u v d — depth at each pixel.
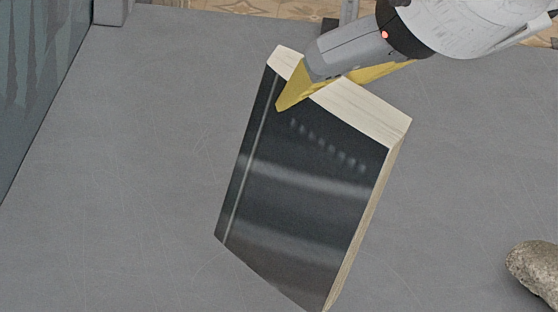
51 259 1.217
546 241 1.184
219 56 1.588
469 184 1.349
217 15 1.690
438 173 1.366
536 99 1.516
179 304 1.163
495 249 1.248
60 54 1.492
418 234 1.267
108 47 1.601
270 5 3.878
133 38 1.624
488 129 1.451
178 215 1.286
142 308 1.156
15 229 1.258
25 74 1.331
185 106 1.477
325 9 3.866
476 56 0.845
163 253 1.230
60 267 1.206
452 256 1.236
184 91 1.508
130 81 1.525
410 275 1.208
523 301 1.177
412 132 1.440
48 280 1.189
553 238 1.266
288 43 1.624
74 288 1.179
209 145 1.404
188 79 1.534
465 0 0.794
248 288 1.185
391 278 1.203
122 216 1.282
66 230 1.258
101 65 1.559
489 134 1.441
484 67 1.584
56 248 1.232
